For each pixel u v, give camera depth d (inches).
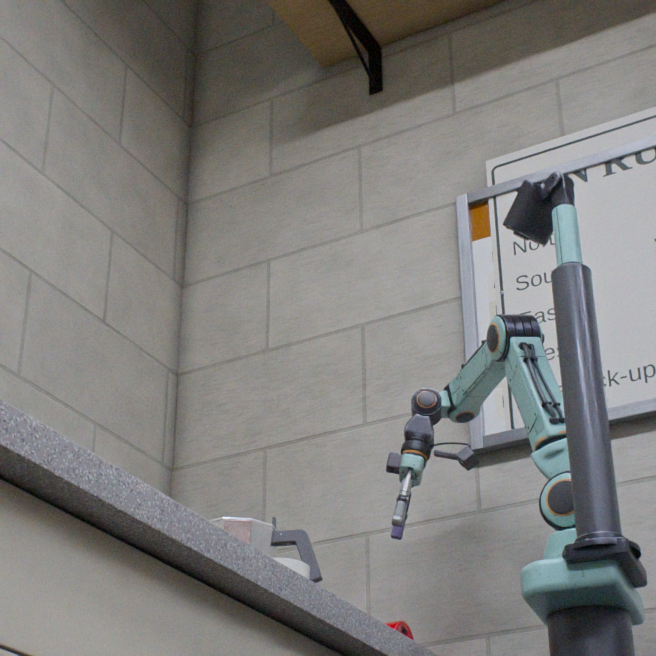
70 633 46.52
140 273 99.54
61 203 92.68
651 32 92.38
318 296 97.09
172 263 104.00
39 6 96.21
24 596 44.87
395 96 101.89
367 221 97.86
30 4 95.25
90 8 102.36
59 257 90.93
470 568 81.57
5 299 84.68
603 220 87.00
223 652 54.82
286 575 57.76
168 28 112.72
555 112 93.54
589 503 61.28
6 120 89.37
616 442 80.37
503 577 80.23
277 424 93.87
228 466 94.43
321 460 90.64
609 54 93.38
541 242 71.72
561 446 67.30
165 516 50.62
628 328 82.66
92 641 47.48
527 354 71.24
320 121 104.77
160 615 51.52
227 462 94.63
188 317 102.72
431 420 80.93
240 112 109.85
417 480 78.52
